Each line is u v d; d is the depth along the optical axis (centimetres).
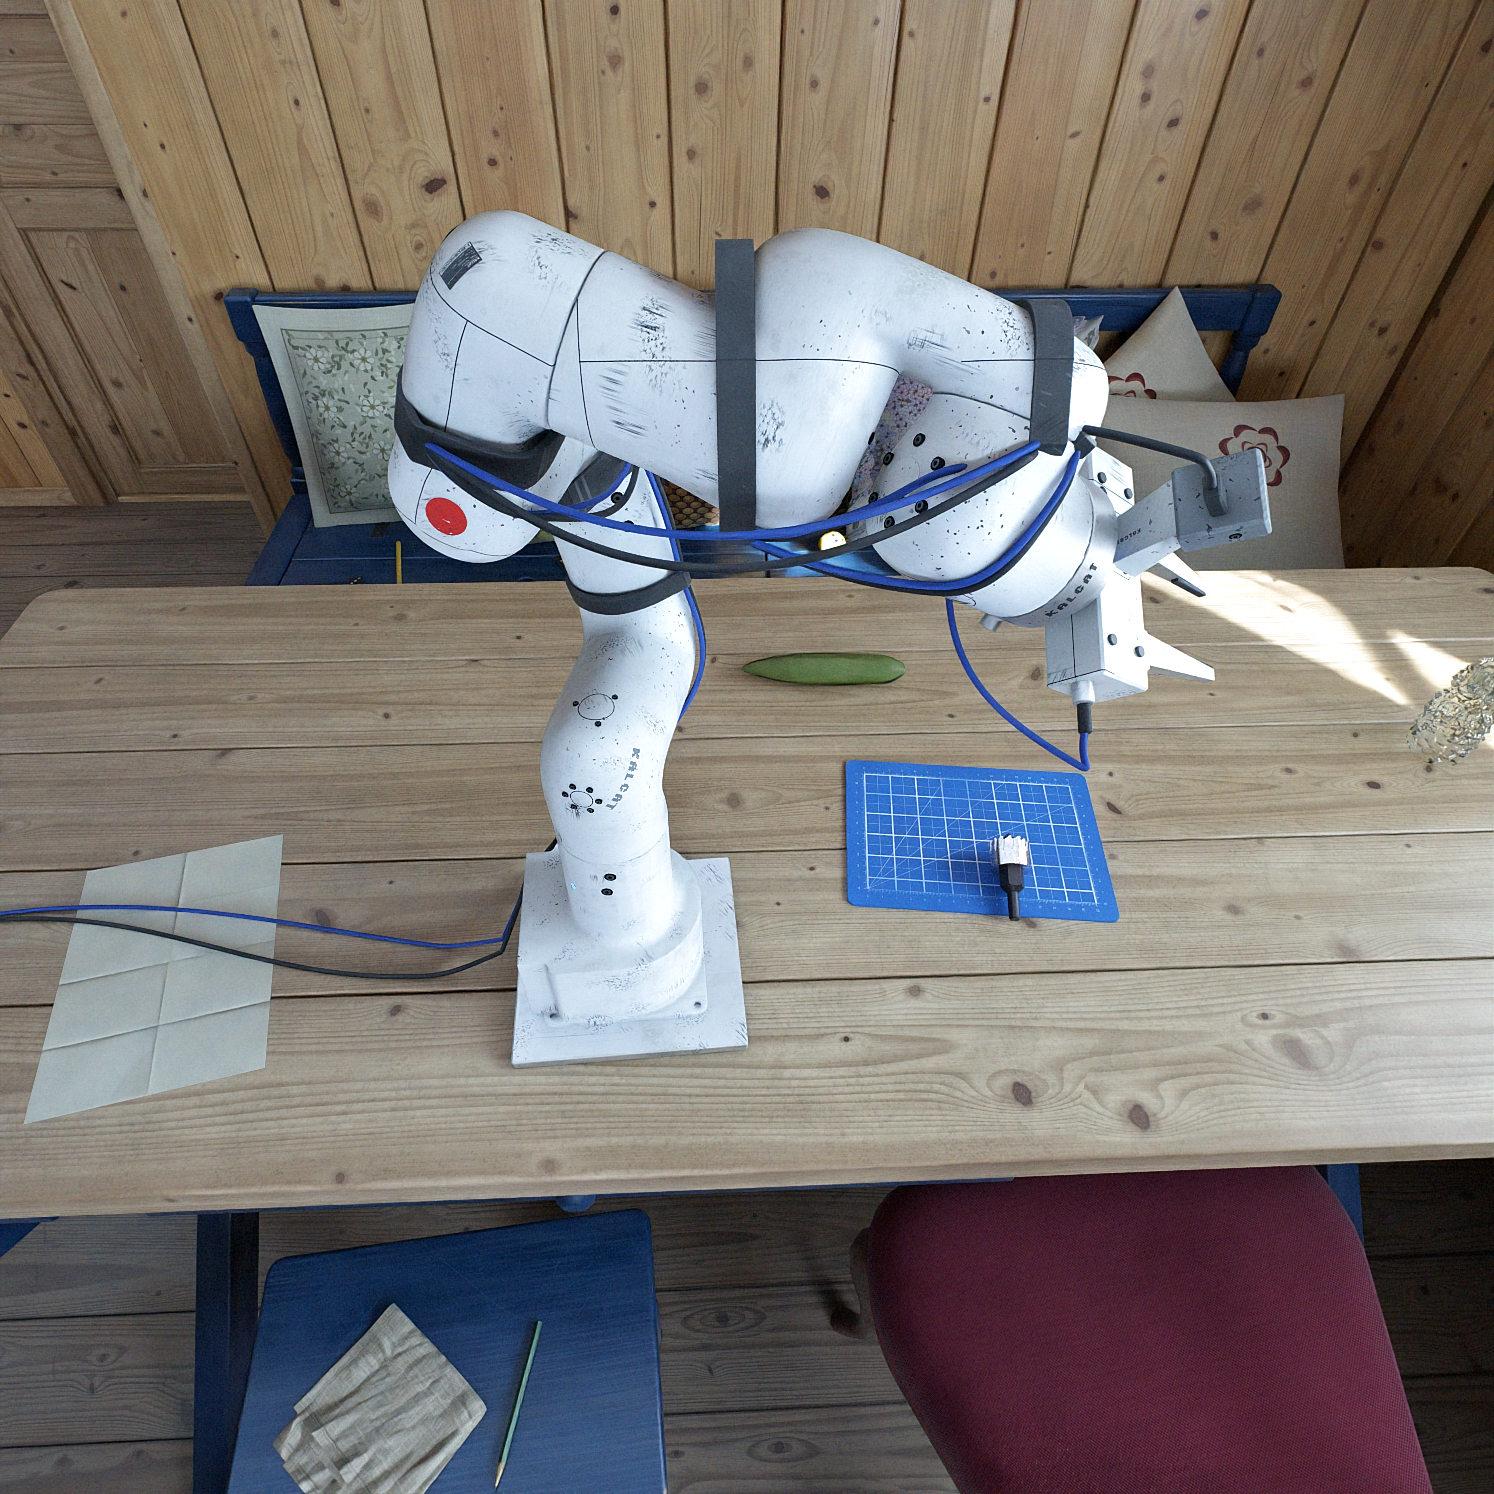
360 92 143.9
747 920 82.2
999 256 165.1
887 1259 89.7
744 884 84.9
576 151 150.8
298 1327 86.4
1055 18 141.0
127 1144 68.3
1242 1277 86.7
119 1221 134.1
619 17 138.7
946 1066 73.2
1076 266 166.8
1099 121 151.3
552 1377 83.9
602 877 64.5
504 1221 134.7
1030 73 145.8
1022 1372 81.7
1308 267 168.7
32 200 210.4
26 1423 117.7
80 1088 71.1
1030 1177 93.8
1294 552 156.8
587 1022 73.7
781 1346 124.4
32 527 254.9
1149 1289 85.8
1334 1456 77.7
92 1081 71.5
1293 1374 81.5
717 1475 114.9
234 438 182.4
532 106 146.2
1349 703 102.6
